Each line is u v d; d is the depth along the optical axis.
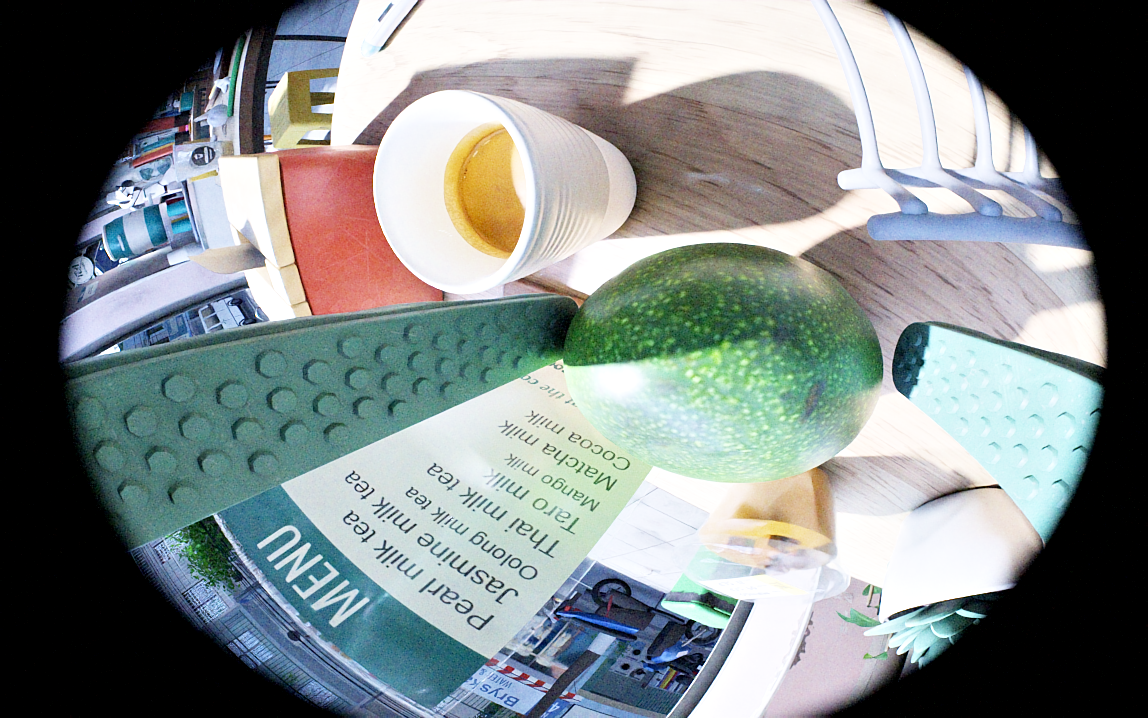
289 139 0.747
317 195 0.094
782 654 0.353
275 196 0.080
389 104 0.130
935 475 0.094
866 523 0.126
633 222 0.113
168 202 0.623
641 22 0.062
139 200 0.877
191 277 0.897
